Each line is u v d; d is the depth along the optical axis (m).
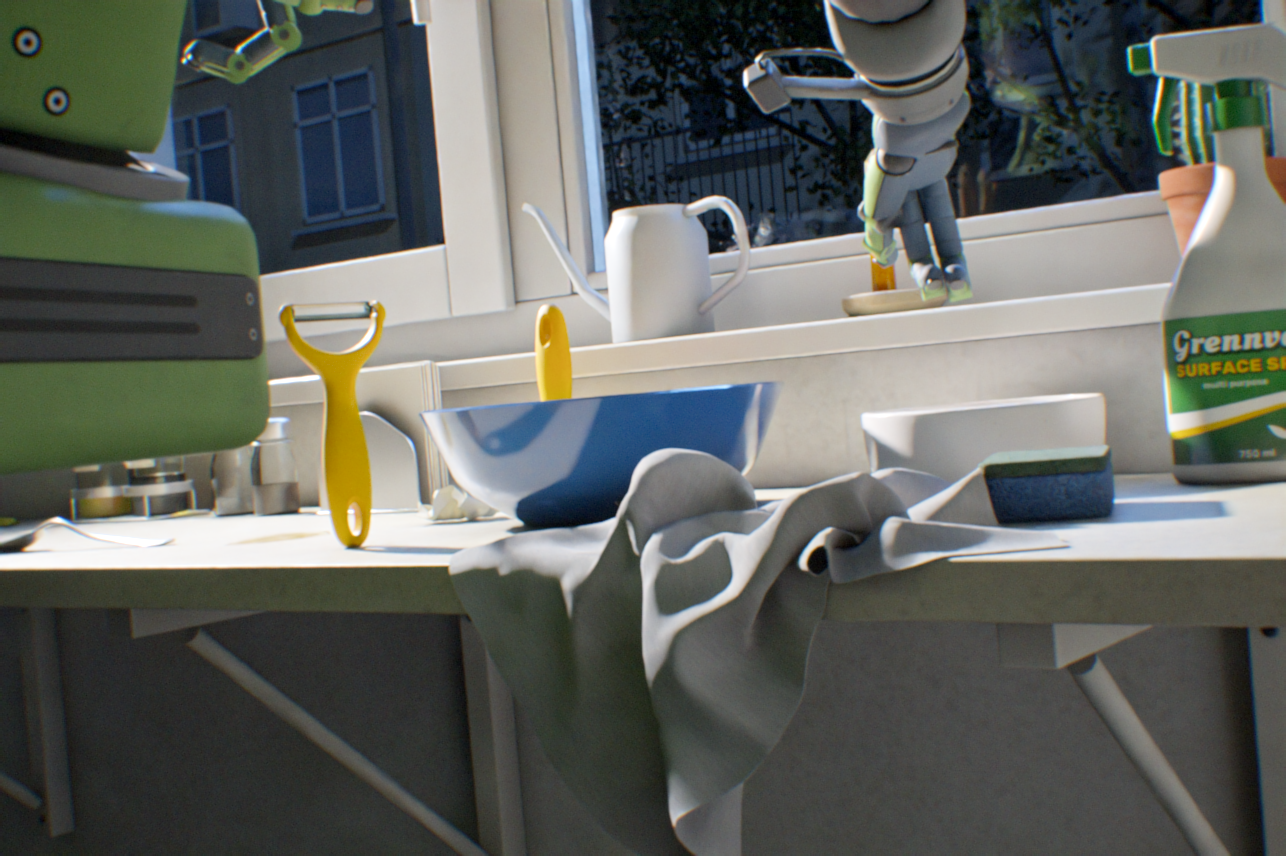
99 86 0.471
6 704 1.977
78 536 1.461
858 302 1.268
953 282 1.048
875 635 1.265
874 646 1.266
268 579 0.995
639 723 0.824
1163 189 1.124
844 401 1.268
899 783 1.260
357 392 1.450
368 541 1.112
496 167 1.578
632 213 1.376
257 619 1.694
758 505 0.959
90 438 0.449
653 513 0.847
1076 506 0.847
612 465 1.036
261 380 0.532
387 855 1.601
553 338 1.293
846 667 1.282
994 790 1.213
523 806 1.492
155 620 1.192
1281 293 0.962
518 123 1.576
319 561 0.988
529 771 1.485
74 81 0.463
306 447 1.634
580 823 1.453
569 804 1.459
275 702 1.285
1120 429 1.140
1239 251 0.976
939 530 0.753
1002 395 1.190
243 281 0.523
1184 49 0.993
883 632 1.260
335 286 1.711
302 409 1.634
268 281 1.772
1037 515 0.853
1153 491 0.978
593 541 0.913
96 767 1.877
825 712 1.296
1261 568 0.645
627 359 1.359
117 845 1.862
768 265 1.424
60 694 1.902
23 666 1.896
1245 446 0.972
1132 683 1.146
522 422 1.031
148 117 0.498
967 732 1.223
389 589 0.934
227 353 0.511
